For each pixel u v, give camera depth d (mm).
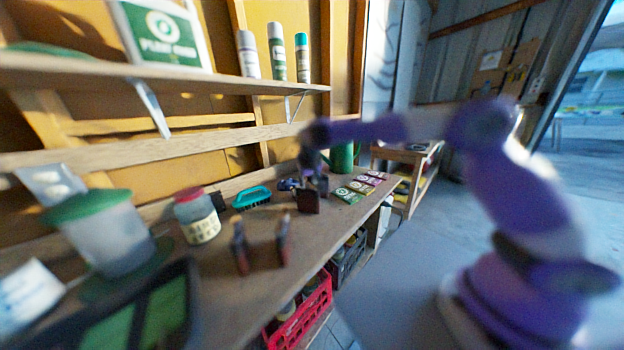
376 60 1304
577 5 1446
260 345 580
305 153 326
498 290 215
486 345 222
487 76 1853
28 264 280
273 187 746
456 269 366
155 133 550
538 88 1598
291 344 558
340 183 735
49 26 378
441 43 2207
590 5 1404
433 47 2283
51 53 256
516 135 1916
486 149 164
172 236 470
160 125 444
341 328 806
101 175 466
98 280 338
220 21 603
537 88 1602
